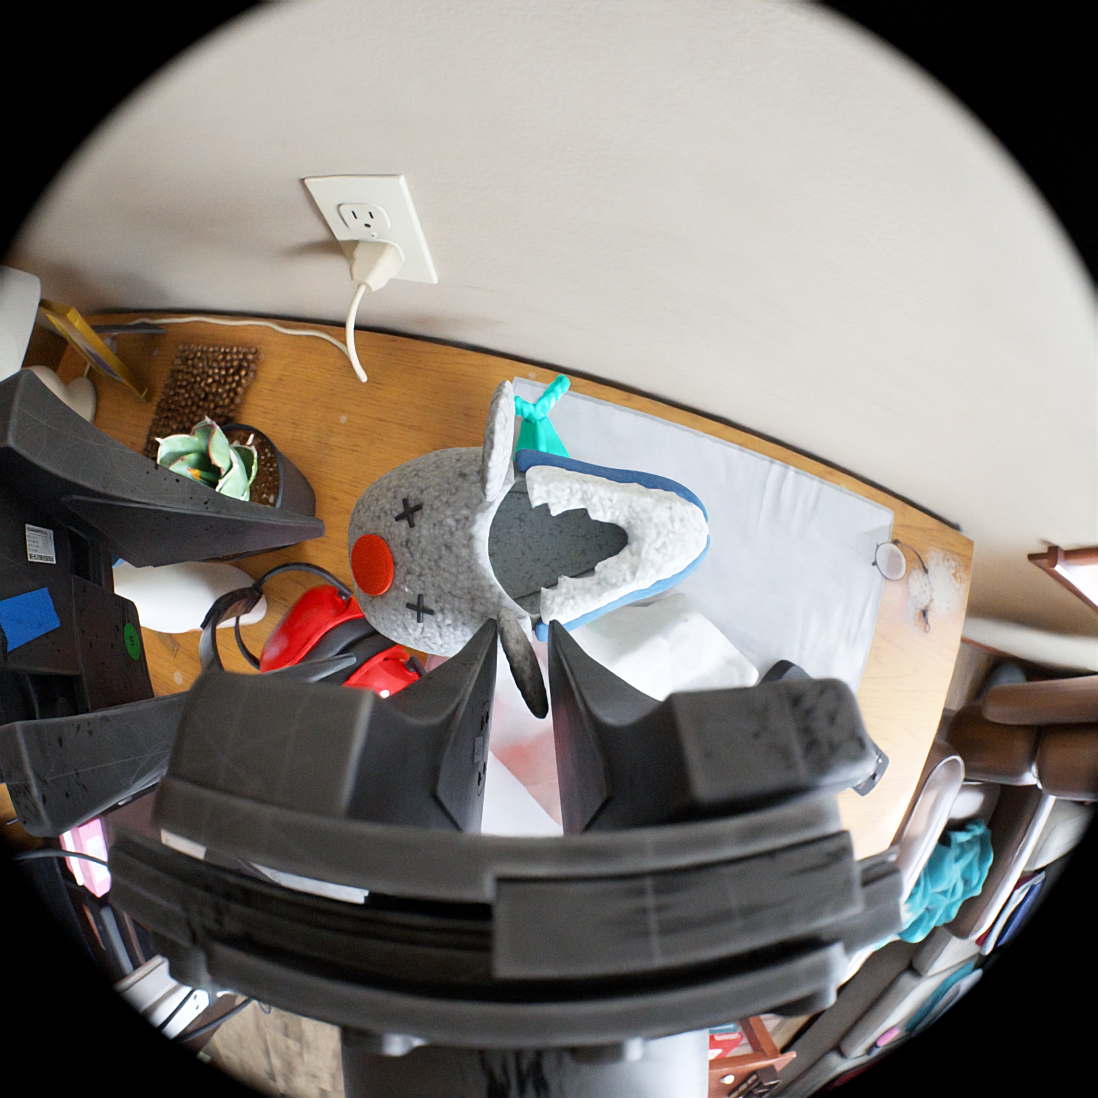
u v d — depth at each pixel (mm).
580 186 188
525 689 124
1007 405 188
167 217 226
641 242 219
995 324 141
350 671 282
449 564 154
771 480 394
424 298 342
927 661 383
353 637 298
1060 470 198
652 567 155
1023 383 161
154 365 404
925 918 576
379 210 225
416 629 164
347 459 395
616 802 57
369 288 273
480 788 110
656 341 320
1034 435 191
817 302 210
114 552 110
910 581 388
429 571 156
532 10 84
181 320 404
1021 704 431
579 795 84
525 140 162
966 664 1167
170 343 406
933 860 615
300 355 403
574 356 384
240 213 234
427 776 56
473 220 233
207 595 297
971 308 144
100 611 96
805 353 263
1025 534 323
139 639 122
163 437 388
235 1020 1022
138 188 177
